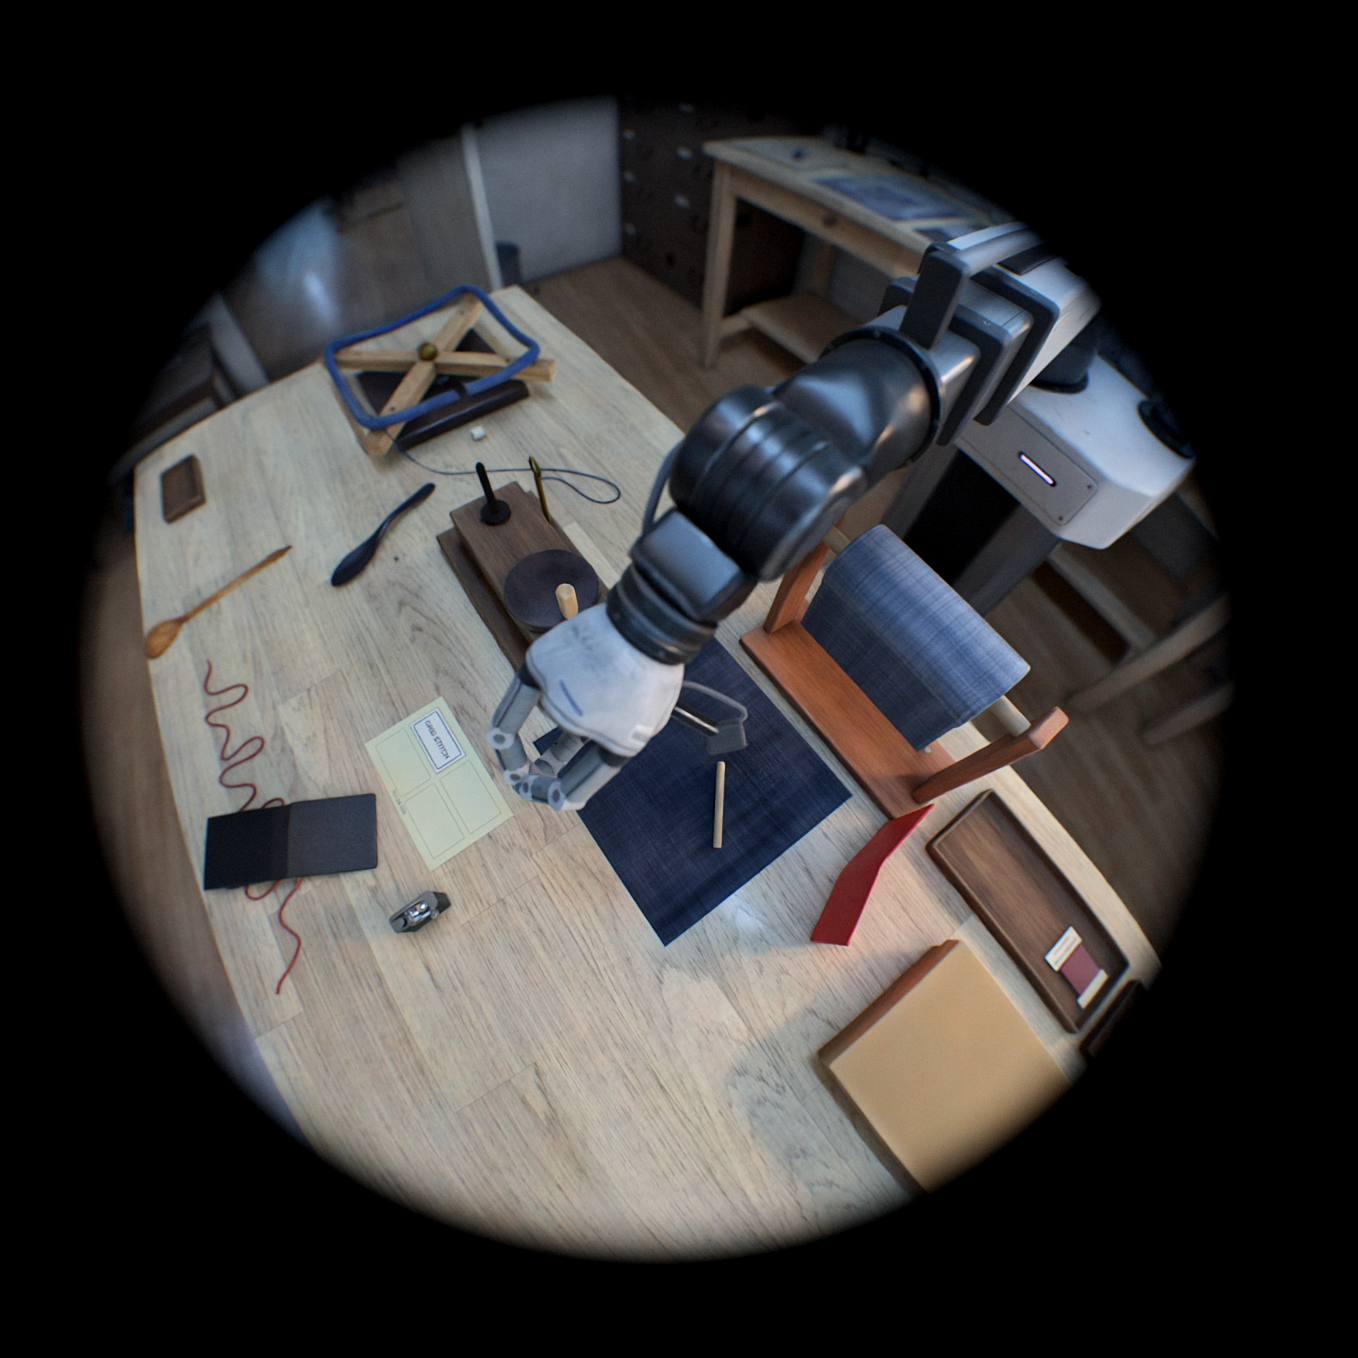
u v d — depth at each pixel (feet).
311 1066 1.304
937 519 2.929
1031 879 1.559
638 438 2.418
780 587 1.674
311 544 2.127
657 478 0.845
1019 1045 1.217
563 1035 1.381
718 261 5.740
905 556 1.264
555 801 1.005
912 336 0.832
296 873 1.490
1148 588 4.813
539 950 1.480
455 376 2.512
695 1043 1.378
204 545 2.132
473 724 1.784
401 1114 1.266
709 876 1.577
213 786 1.660
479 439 2.409
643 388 6.897
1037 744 1.091
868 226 4.029
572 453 2.368
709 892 1.557
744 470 0.700
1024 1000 1.409
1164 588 4.826
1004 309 0.874
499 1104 1.295
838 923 1.349
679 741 1.765
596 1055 1.360
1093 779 4.582
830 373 0.768
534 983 1.440
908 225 3.755
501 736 1.019
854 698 1.797
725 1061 1.357
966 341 0.851
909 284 0.876
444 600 2.005
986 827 1.635
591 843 1.618
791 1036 1.386
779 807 1.672
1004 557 2.669
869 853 1.482
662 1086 1.327
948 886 1.567
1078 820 4.410
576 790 0.973
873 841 1.570
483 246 4.888
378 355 2.412
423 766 1.713
